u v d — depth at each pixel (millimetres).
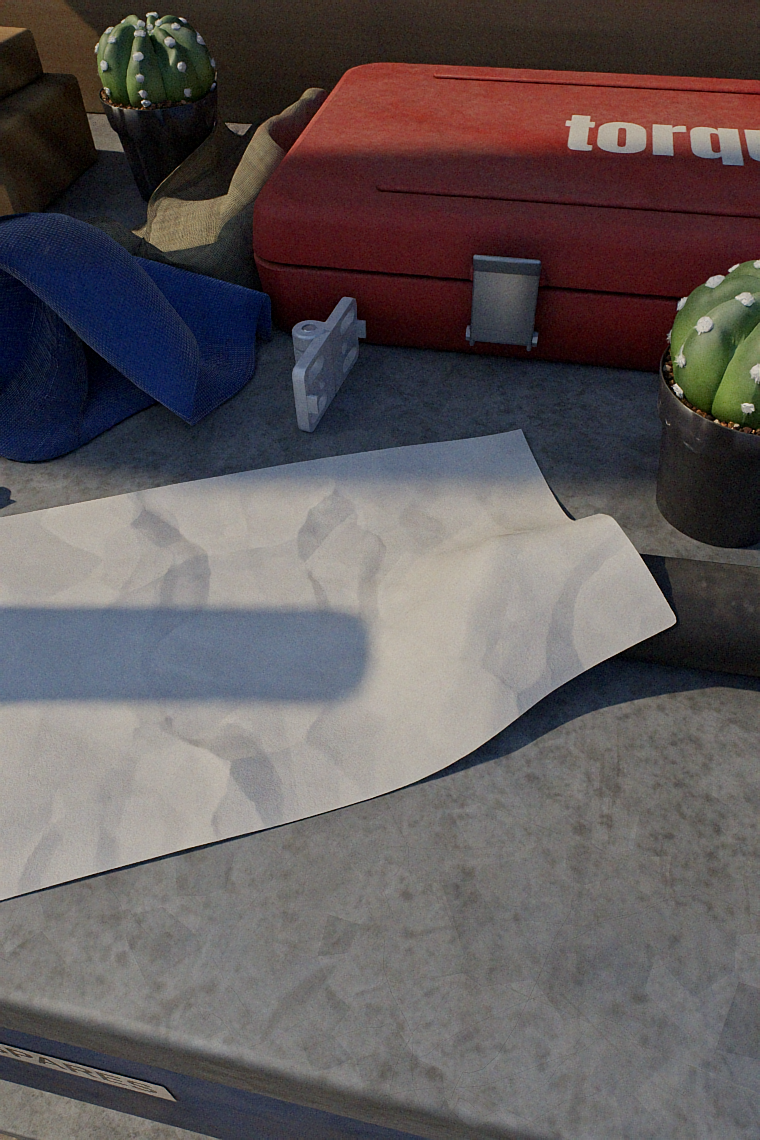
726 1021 194
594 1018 195
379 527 306
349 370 373
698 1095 185
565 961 204
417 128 400
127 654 268
